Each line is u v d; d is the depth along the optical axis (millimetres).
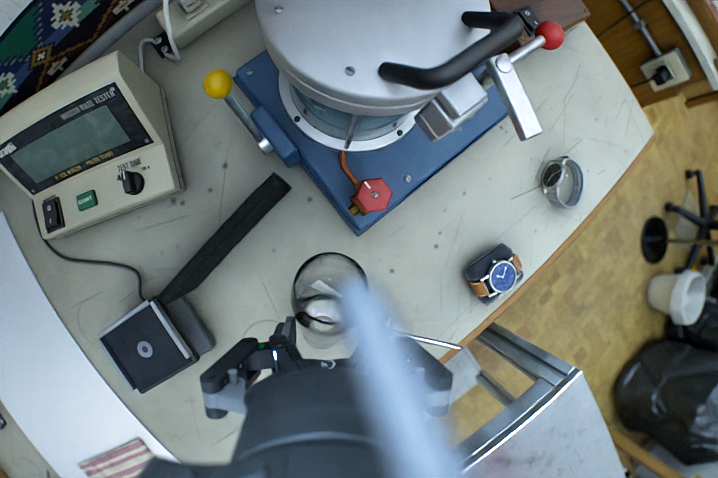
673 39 485
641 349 1418
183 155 373
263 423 105
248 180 381
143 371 306
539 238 413
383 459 83
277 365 194
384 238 394
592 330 1379
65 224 323
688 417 856
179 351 310
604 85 424
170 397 372
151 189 333
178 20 340
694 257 1327
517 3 347
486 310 406
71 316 359
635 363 1330
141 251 369
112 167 326
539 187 412
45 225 311
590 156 420
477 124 373
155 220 371
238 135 379
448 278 401
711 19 382
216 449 377
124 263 367
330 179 359
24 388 346
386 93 195
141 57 354
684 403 908
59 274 358
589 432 388
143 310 307
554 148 415
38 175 292
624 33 600
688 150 1452
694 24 418
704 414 791
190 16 339
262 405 119
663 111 1429
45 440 348
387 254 395
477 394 1326
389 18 193
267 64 352
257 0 188
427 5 195
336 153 359
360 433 96
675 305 1179
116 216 366
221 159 378
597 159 422
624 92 428
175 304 355
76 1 263
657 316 1427
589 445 389
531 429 378
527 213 411
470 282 387
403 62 194
